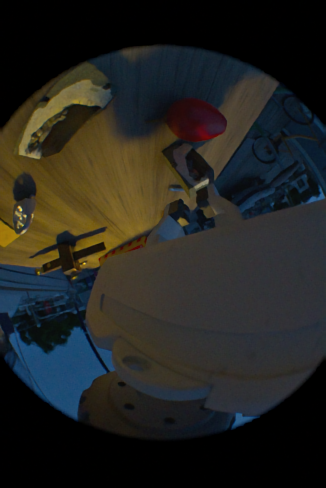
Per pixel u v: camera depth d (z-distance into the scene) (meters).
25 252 0.121
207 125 0.055
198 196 0.071
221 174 0.778
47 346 11.782
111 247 0.426
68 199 0.118
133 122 0.067
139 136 0.088
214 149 0.144
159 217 0.369
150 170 0.154
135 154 0.112
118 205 0.204
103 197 0.160
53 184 0.080
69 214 0.145
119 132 0.073
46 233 0.138
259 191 2.120
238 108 0.053
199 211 3.548
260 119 0.456
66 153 0.060
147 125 0.077
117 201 0.190
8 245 0.067
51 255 0.211
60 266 0.197
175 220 0.090
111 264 0.093
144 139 0.095
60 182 0.086
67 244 0.200
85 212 0.167
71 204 0.130
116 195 0.173
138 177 0.158
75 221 0.170
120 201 0.195
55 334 13.102
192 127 0.059
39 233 0.123
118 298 0.063
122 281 0.068
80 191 0.120
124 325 0.051
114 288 0.071
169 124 0.065
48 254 0.197
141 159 0.125
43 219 0.109
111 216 0.227
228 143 0.131
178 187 0.238
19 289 0.577
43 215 0.104
